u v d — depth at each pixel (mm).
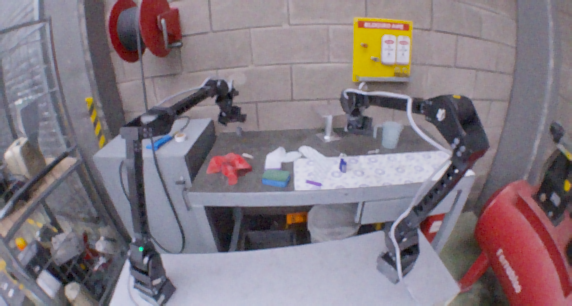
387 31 1096
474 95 1214
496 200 918
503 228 800
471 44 1082
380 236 788
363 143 1137
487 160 1418
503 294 843
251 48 1185
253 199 861
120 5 851
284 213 1648
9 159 604
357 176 893
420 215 518
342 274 667
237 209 1555
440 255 1332
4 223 485
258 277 682
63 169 904
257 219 1546
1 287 377
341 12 1081
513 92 1134
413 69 1181
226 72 1238
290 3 1075
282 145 1172
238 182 912
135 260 544
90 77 1053
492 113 1256
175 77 1253
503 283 681
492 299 861
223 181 922
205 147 1206
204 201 877
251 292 632
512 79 1131
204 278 677
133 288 561
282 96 1287
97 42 1061
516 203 783
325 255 744
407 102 532
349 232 1086
